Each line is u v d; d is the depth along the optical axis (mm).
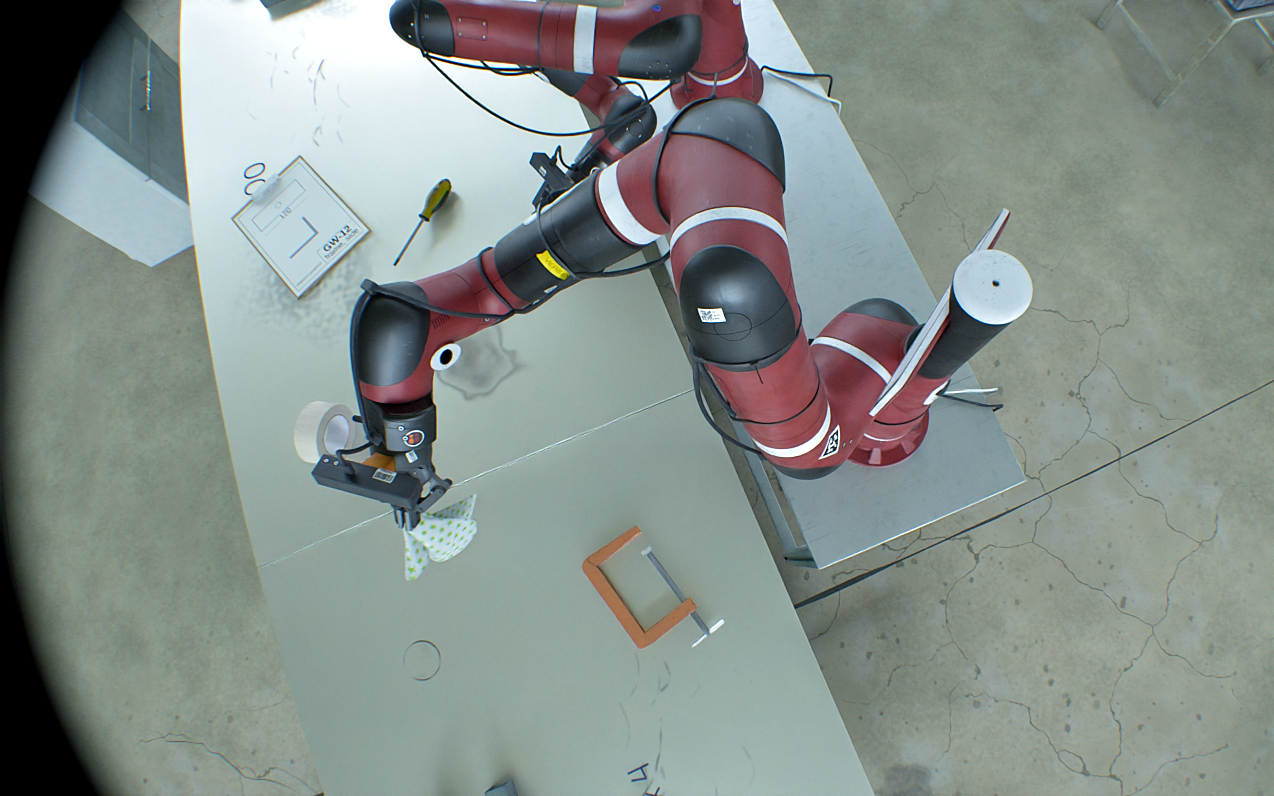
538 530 1206
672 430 1246
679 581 1183
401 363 689
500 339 1290
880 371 868
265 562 1195
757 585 1180
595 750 1119
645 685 1144
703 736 1123
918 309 1284
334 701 1137
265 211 1362
